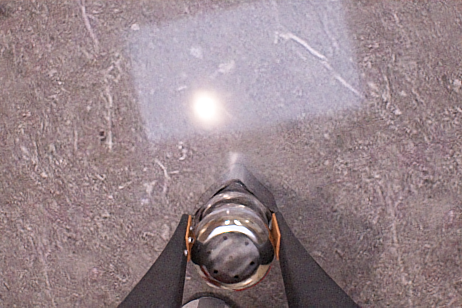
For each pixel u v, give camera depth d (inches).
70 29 11.30
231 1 10.70
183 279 5.42
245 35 10.57
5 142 11.31
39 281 10.80
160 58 10.84
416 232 9.47
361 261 9.62
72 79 11.15
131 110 10.83
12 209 11.10
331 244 9.78
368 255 9.60
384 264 9.52
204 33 10.73
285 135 10.21
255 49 10.51
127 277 10.44
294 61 10.34
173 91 10.71
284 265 5.42
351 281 9.60
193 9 10.83
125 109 10.85
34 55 11.40
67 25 11.33
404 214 9.57
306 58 10.30
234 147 10.36
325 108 10.12
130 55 10.96
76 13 11.32
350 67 10.12
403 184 9.65
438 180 9.51
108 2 11.20
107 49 11.08
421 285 9.31
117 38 11.06
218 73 10.59
